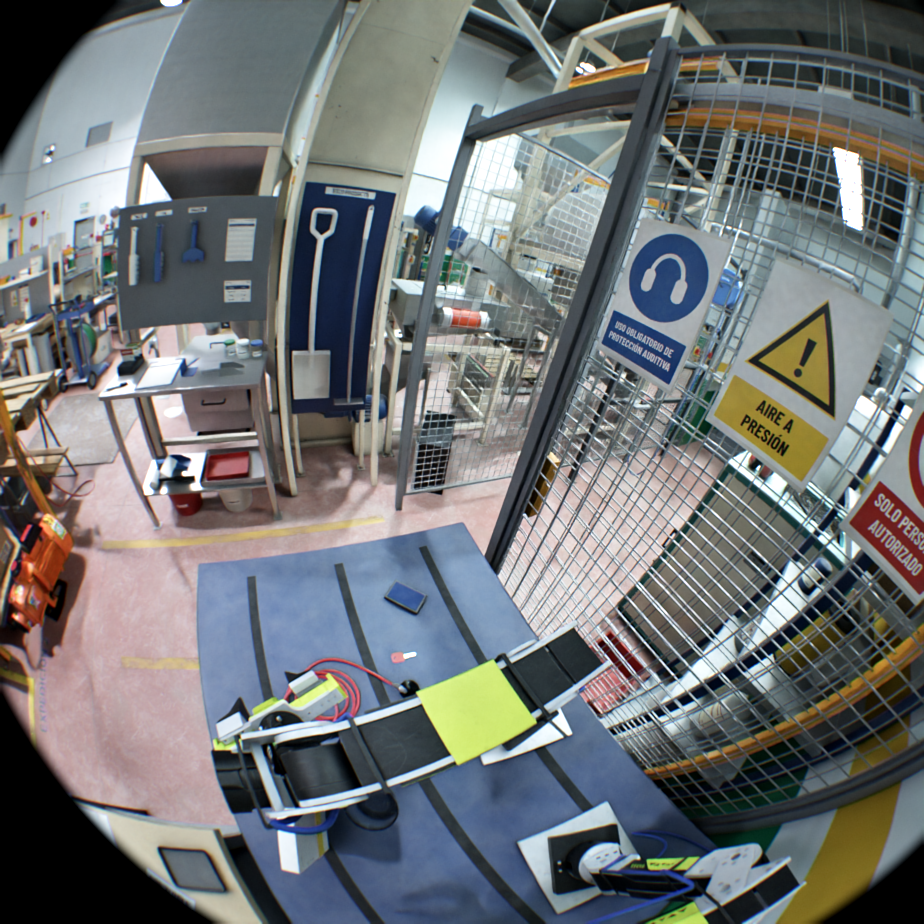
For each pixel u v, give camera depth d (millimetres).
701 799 456
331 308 1519
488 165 8199
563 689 228
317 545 1559
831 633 392
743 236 2604
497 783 375
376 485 2092
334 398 1805
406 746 157
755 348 362
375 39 894
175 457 1255
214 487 1279
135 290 773
